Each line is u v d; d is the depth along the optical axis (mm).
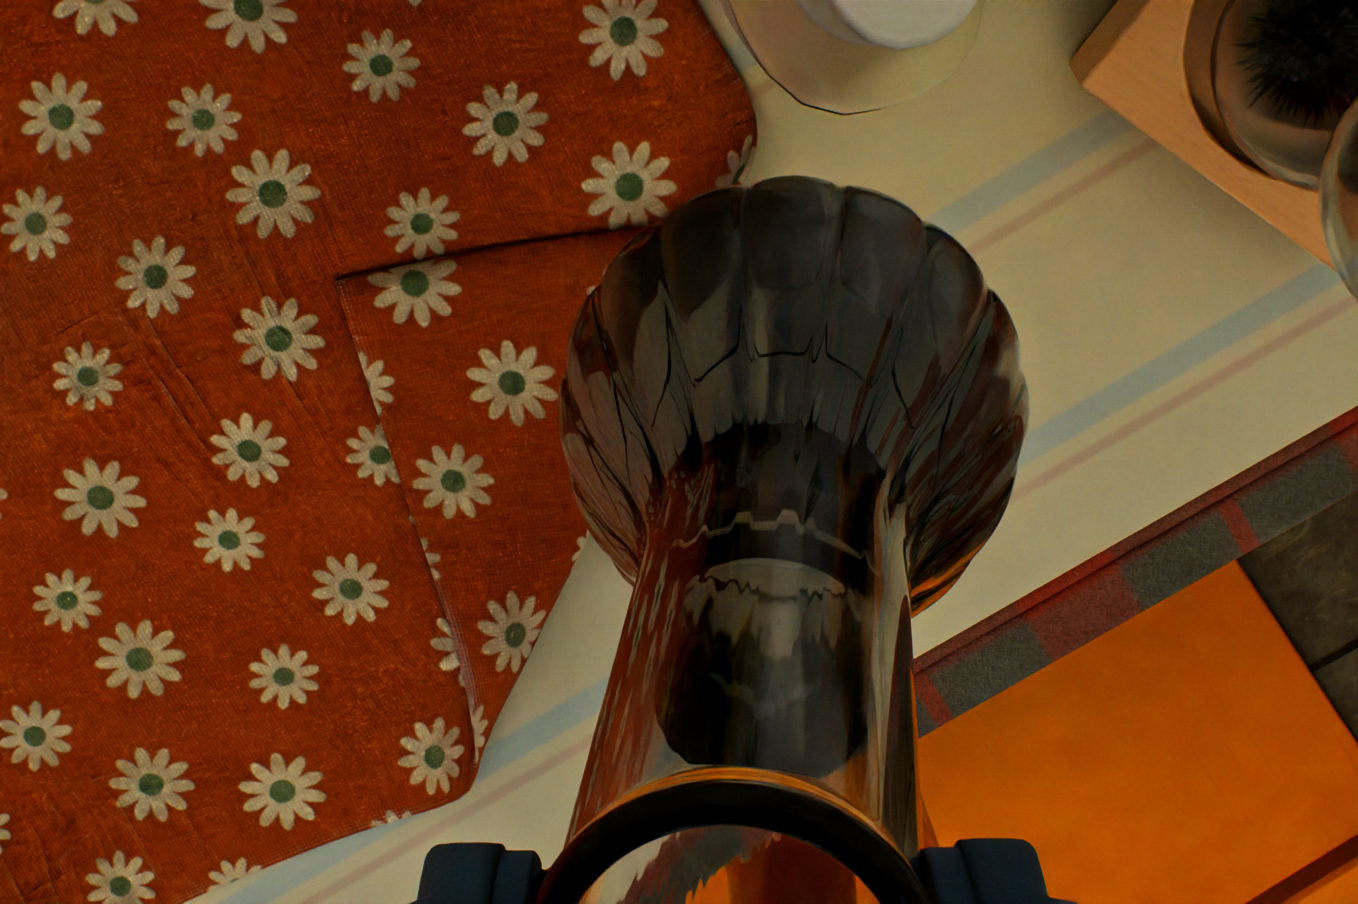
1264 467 565
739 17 432
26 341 539
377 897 586
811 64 422
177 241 533
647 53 525
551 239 536
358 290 537
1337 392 558
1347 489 568
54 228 531
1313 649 1455
